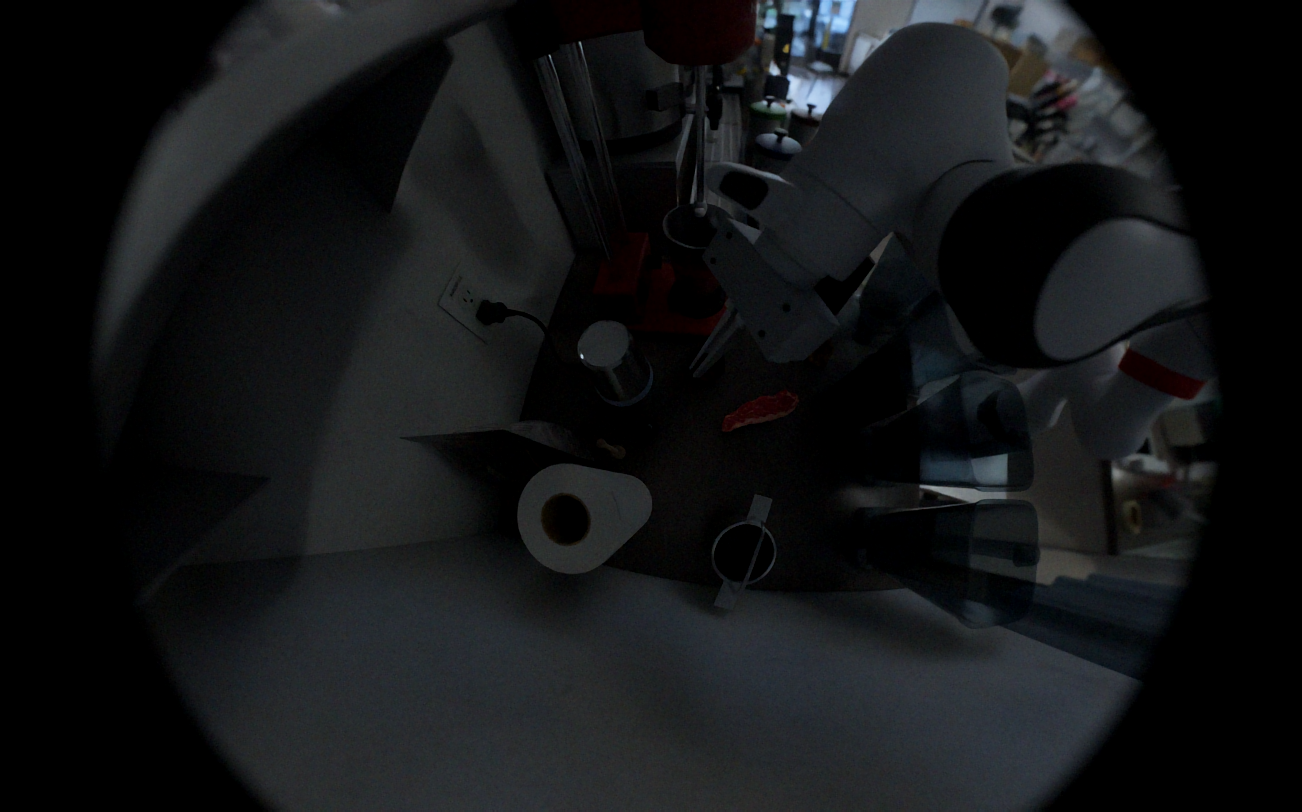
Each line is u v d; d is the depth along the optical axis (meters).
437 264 0.265
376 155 0.122
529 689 0.117
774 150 0.461
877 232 0.133
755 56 1.166
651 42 0.124
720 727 0.106
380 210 0.173
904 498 0.377
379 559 0.191
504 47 0.211
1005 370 0.692
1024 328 0.061
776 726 0.104
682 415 0.470
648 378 0.418
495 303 0.349
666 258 0.573
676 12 0.096
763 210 0.158
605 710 0.114
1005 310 0.066
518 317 0.456
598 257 0.596
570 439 0.384
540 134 0.363
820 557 0.373
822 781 0.060
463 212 0.279
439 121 0.190
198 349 0.059
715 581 0.385
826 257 0.154
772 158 0.479
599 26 0.112
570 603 0.258
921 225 0.116
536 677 0.130
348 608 0.110
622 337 0.336
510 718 0.090
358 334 0.186
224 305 0.071
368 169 0.132
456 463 0.275
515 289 0.431
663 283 0.517
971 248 0.071
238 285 0.077
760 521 0.282
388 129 0.105
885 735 0.078
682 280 0.416
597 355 0.332
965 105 0.059
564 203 0.477
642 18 0.107
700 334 0.480
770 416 0.443
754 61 1.135
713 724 0.109
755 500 0.312
